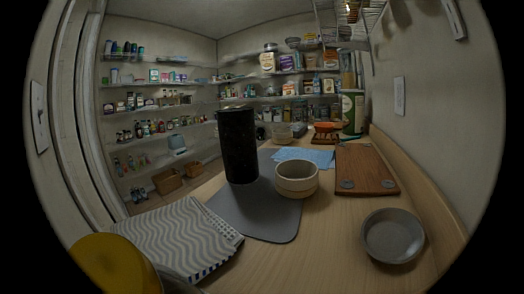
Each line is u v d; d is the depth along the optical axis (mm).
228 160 328
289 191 259
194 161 2075
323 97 1845
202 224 175
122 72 1096
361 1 252
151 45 1414
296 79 1987
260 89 2279
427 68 146
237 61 2416
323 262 110
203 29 2031
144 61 1360
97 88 808
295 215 219
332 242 143
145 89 1417
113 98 1015
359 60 784
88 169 445
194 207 207
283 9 1684
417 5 110
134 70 1246
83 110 443
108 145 928
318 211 223
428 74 146
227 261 125
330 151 449
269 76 2118
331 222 187
